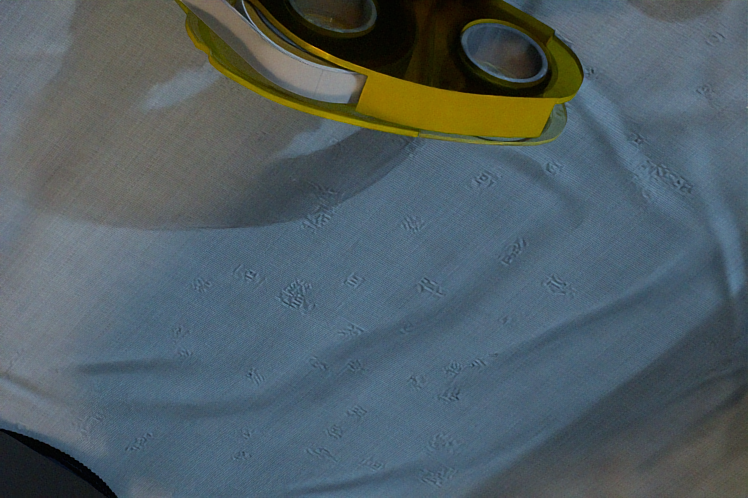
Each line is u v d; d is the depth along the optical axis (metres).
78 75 0.353
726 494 0.429
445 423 0.415
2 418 0.419
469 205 0.372
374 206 0.373
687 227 0.375
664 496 0.430
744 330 0.394
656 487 0.428
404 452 0.422
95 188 0.372
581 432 0.416
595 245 0.379
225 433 0.420
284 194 0.372
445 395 0.409
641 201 0.370
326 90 0.312
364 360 0.403
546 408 0.411
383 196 0.371
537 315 0.392
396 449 0.422
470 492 0.431
